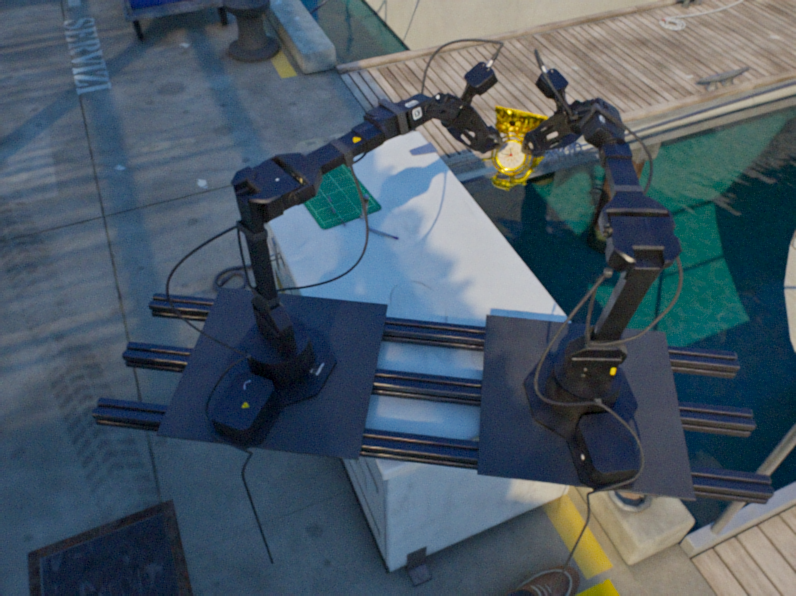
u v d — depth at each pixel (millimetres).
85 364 2085
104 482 1814
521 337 1402
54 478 1819
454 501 1489
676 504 1665
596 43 3597
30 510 1757
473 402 1326
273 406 1261
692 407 1294
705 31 3713
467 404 1334
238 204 1052
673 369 1394
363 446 1228
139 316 2224
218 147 2892
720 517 1639
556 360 1259
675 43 3608
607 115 1123
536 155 1301
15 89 3197
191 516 1751
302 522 1744
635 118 3072
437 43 4947
